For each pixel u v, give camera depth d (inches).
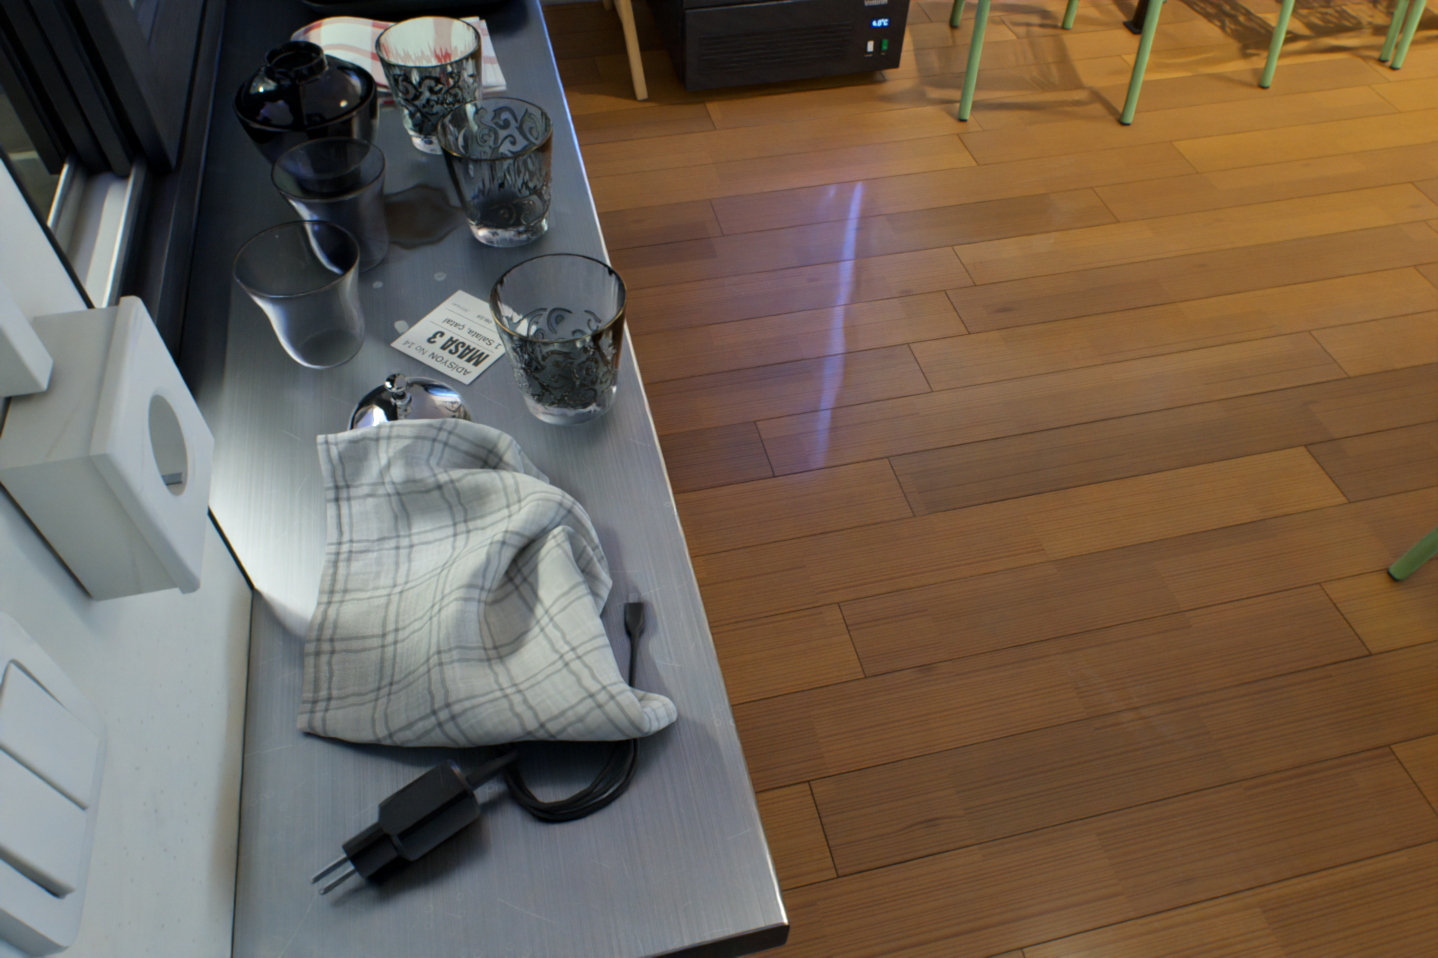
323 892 18.98
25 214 15.58
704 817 20.47
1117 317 87.30
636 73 105.91
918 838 58.24
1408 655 66.52
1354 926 55.59
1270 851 58.13
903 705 63.56
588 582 23.40
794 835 58.21
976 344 84.80
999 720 63.03
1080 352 84.41
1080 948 54.60
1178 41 118.48
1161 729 62.84
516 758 21.19
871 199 97.55
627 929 19.08
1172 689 64.62
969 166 101.40
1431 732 63.06
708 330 85.30
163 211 30.76
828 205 96.81
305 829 20.17
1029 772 60.90
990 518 73.12
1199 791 60.34
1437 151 104.68
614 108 107.00
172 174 31.98
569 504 24.33
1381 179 101.27
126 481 13.78
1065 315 87.34
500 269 31.29
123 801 15.49
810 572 69.83
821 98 109.05
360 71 33.12
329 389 27.89
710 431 78.00
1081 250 93.13
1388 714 63.78
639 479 26.06
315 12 41.47
